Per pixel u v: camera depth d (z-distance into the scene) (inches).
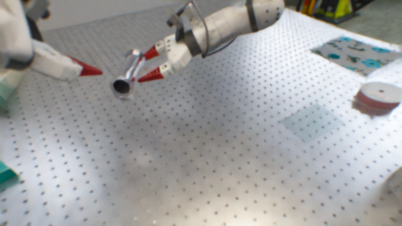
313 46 35.85
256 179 19.72
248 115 25.19
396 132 23.53
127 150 21.83
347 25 117.75
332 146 22.24
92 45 35.84
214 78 30.00
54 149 21.90
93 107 26.00
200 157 21.28
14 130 23.57
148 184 19.50
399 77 29.90
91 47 35.41
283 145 22.30
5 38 12.20
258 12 20.67
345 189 19.13
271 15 20.80
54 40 36.74
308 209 17.93
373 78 29.90
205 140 22.70
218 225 17.06
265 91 28.12
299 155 21.49
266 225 17.08
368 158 21.31
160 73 21.69
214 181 19.57
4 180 19.62
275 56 33.80
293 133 23.45
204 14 44.49
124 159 21.12
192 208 17.95
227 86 28.82
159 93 27.80
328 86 28.81
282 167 20.66
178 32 21.54
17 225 17.31
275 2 20.32
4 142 22.53
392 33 109.42
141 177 19.83
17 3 12.92
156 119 24.72
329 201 18.40
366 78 29.93
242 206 18.07
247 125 24.14
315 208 17.99
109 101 26.73
